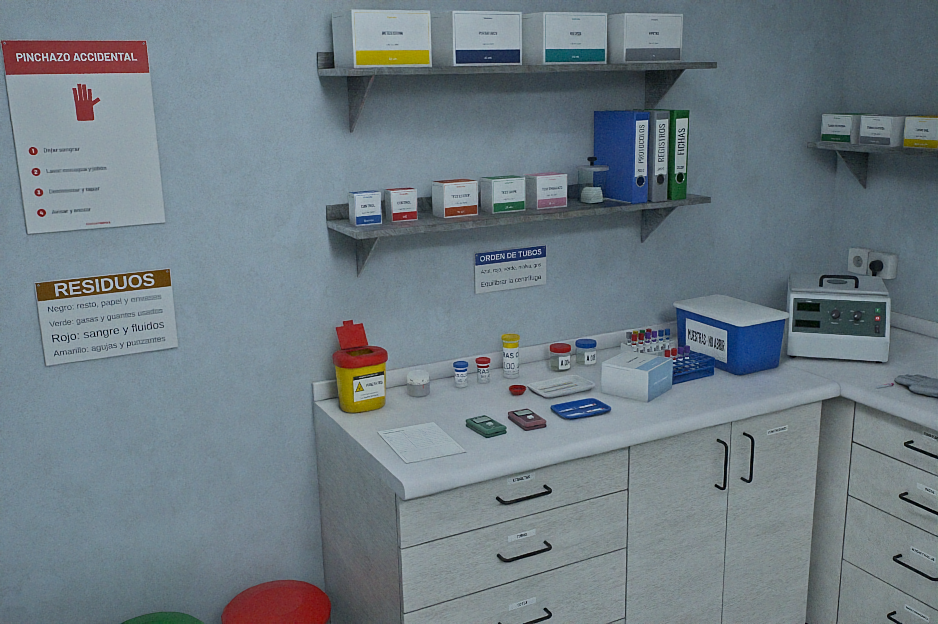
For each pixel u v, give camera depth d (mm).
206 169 2266
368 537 2251
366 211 2332
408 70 2218
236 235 2334
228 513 2479
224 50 2228
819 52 3106
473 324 2707
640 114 2569
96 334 2223
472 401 2484
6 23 2010
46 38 2050
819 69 3122
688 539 2475
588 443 2204
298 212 2395
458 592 2161
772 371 2682
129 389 2291
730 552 2561
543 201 2553
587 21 2456
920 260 3008
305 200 2397
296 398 2500
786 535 2654
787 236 3216
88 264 2187
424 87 2483
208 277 2323
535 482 2198
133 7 2117
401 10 2218
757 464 2537
